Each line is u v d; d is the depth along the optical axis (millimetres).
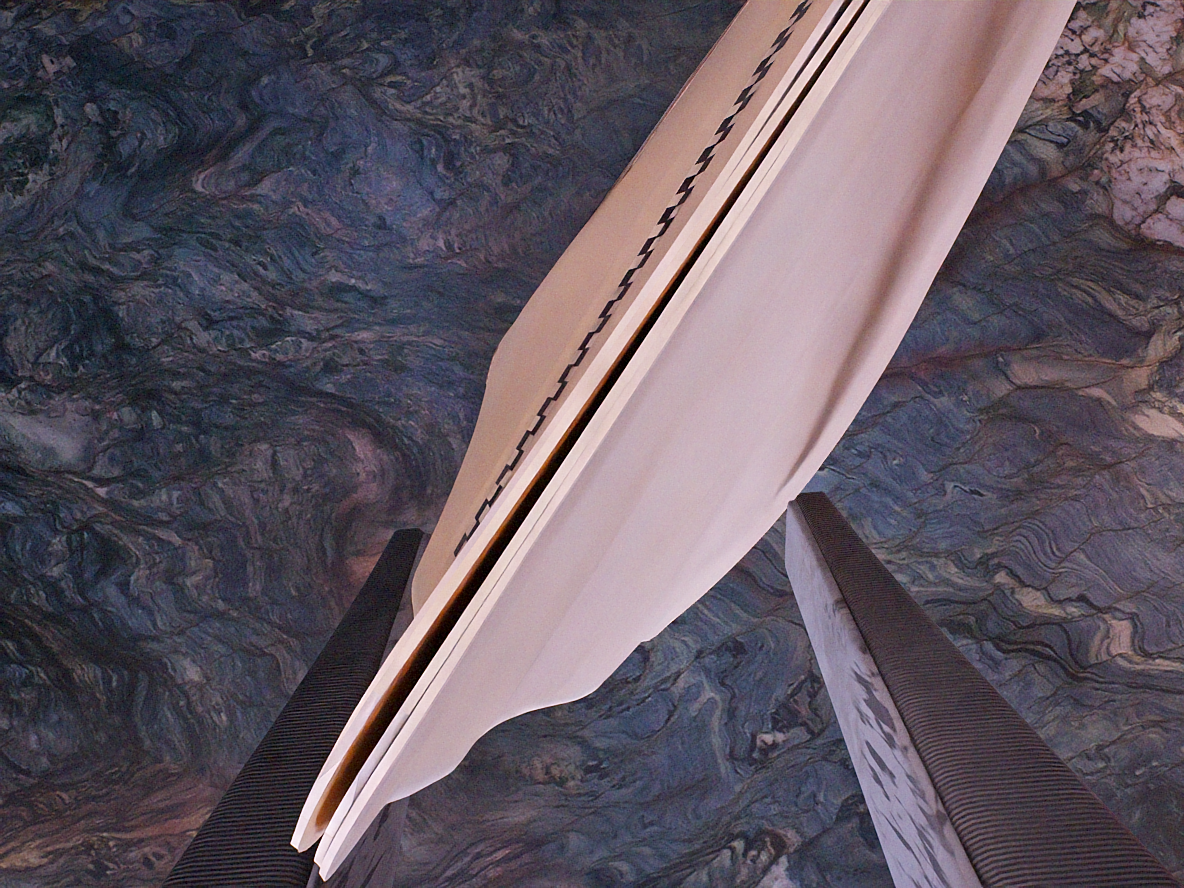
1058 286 223
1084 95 231
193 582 207
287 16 229
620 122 227
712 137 56
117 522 209
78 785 200
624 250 56
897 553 212
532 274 220
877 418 217
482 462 59
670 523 52
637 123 227
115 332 216
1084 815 52
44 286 217
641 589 56
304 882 55
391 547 91
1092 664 209
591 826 201
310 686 71
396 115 226
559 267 64
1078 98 230
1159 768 206
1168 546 213
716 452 51
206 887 54
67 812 199
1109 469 216
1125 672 209
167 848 198
